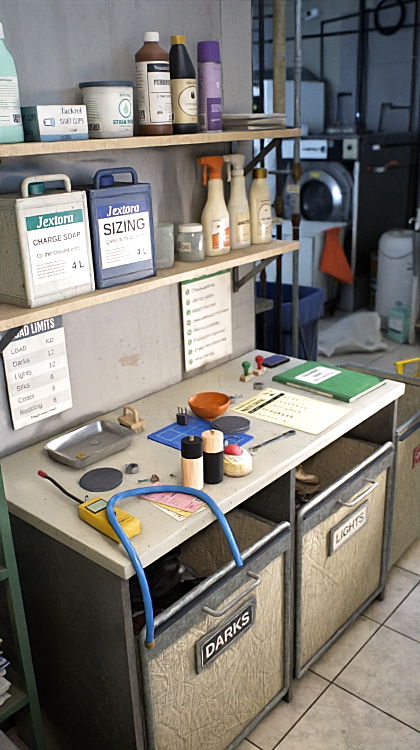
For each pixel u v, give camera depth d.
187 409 2.008
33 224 1.478
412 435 2.398
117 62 1.778
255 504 1.877
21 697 1.507
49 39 1.614
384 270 5.374
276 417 1.930
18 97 1.464
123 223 1.675
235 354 2.434
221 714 1.735
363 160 5.674
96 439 1.830
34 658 1.716
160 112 1.731
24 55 1.574
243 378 2.200
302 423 1.886
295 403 2.020
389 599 2.456
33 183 1.515
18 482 1.629
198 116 2.045
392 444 2.190
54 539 1.465
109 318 1.942
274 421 1.905
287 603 1.869
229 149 2.182
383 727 1.943
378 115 6.793
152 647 1.368
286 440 1.793
